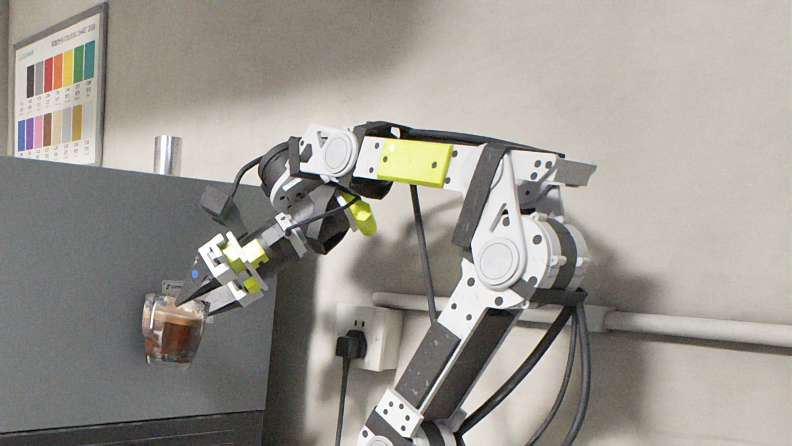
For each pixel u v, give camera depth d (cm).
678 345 78.6
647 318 78.9
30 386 94.1
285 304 124.9
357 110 109.4
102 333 98.0
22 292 90.8
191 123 140.7
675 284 78.3
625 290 82.3
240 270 92.2
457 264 98.6
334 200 88.5
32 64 188.3
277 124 122.7
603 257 83.8
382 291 108.7
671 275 78.6
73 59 171.8
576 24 84.0
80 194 91.9
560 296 68.4
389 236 106.9
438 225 100.3
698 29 74.7
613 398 84.3
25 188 88.0
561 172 65.4
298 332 123.1
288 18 118.7
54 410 96.7
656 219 79.2
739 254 73.6
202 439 111.1
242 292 98.7
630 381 82.7
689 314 77.6
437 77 98.5
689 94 75.8
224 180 134.6
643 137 79.5
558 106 86.3
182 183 99.3
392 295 105.0
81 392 98.3
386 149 78.3
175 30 142.1
